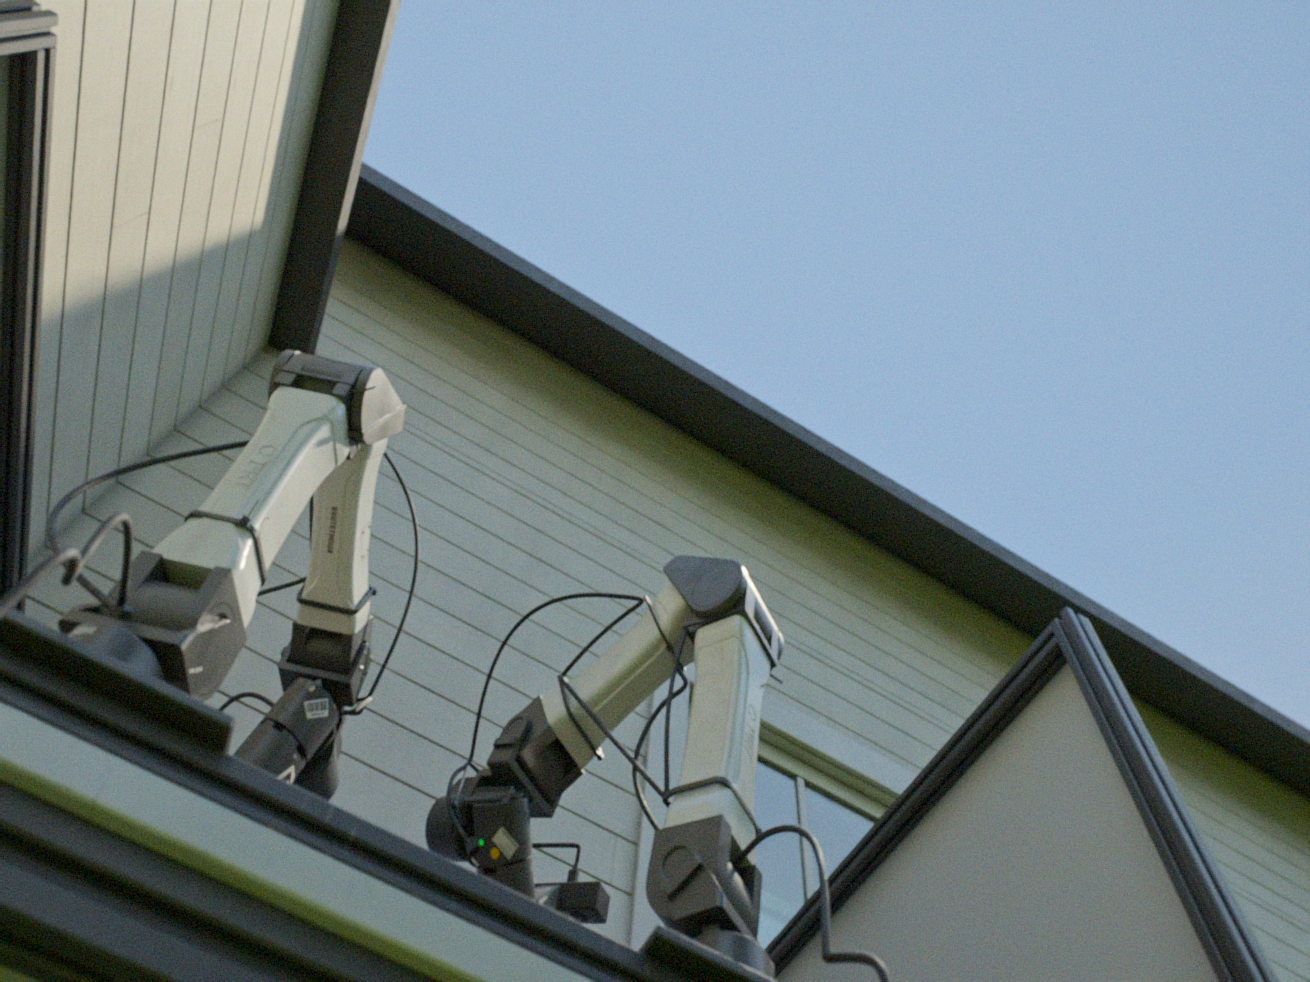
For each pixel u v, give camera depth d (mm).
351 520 800
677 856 581
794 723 2291
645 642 827
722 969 425
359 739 1635
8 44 789
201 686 514
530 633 2072
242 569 563
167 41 1351
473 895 405
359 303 2786
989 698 1070
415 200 2836
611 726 831
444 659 1881
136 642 473
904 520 3155
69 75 1160
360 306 2775
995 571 3194
